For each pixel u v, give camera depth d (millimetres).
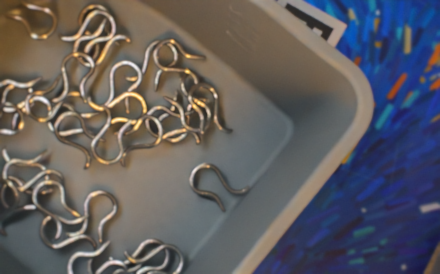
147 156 951
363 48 965
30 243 944
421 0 969
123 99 956
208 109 940
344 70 698
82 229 933
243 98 956
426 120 959
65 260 943
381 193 953
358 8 969
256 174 950
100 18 963
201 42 954
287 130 954
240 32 807
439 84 962
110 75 944
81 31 947
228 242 816
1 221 934
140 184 949
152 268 931
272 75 859
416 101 961
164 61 959
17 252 943
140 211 947
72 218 946
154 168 950
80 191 948
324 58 700
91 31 962
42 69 959
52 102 935
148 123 937
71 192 948
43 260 943
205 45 953
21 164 934
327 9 968
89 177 950
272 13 701
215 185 949
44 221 929
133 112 955
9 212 928
